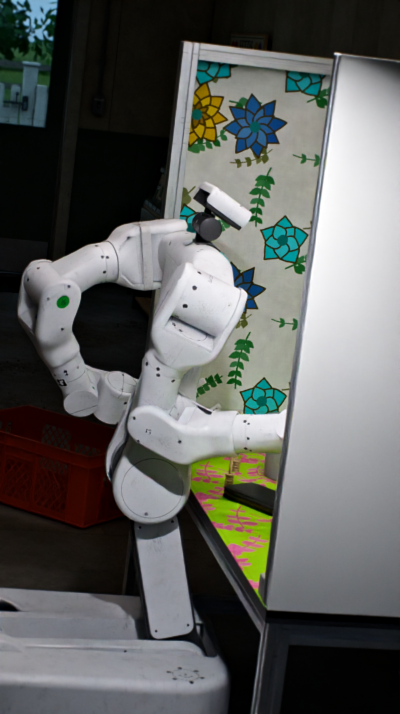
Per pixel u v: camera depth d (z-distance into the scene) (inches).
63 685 122.89
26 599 138.86
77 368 136.54
